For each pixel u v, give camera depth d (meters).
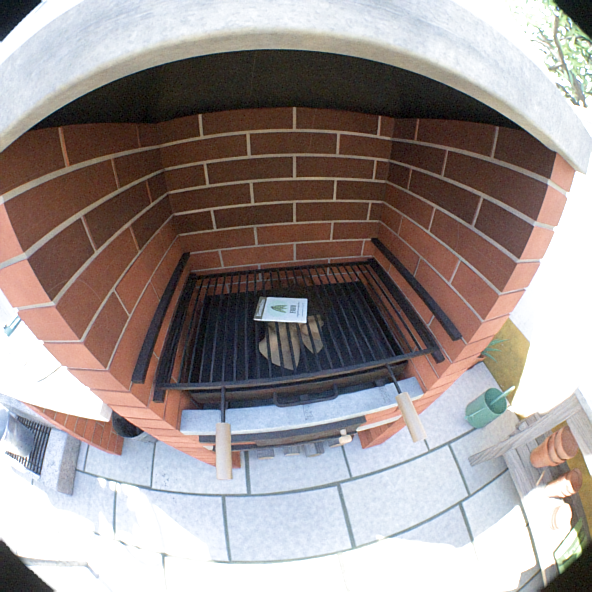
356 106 0.477
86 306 0.217
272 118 0.439
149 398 0.341
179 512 0.628
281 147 0.490
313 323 0.571
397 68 0.366
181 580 0.326
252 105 0.447
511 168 0.210
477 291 0.329
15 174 0.082
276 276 0.741
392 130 0.485
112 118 0.280
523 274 0.259
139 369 0.312
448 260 0.400
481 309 0.321
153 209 0.429
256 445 0.520
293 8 0.054
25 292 0.136
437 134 0.340
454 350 0.395
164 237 0.493
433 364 0.465
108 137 0.228
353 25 0.062
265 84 0.413
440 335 0.441
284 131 0.468
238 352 0.607
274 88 0.424
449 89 0.284
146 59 0.064
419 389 0.507
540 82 0.062
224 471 0.250
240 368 0.566
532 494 0.374
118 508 0.542
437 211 0.407
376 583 0.360
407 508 0.658
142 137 0.336
